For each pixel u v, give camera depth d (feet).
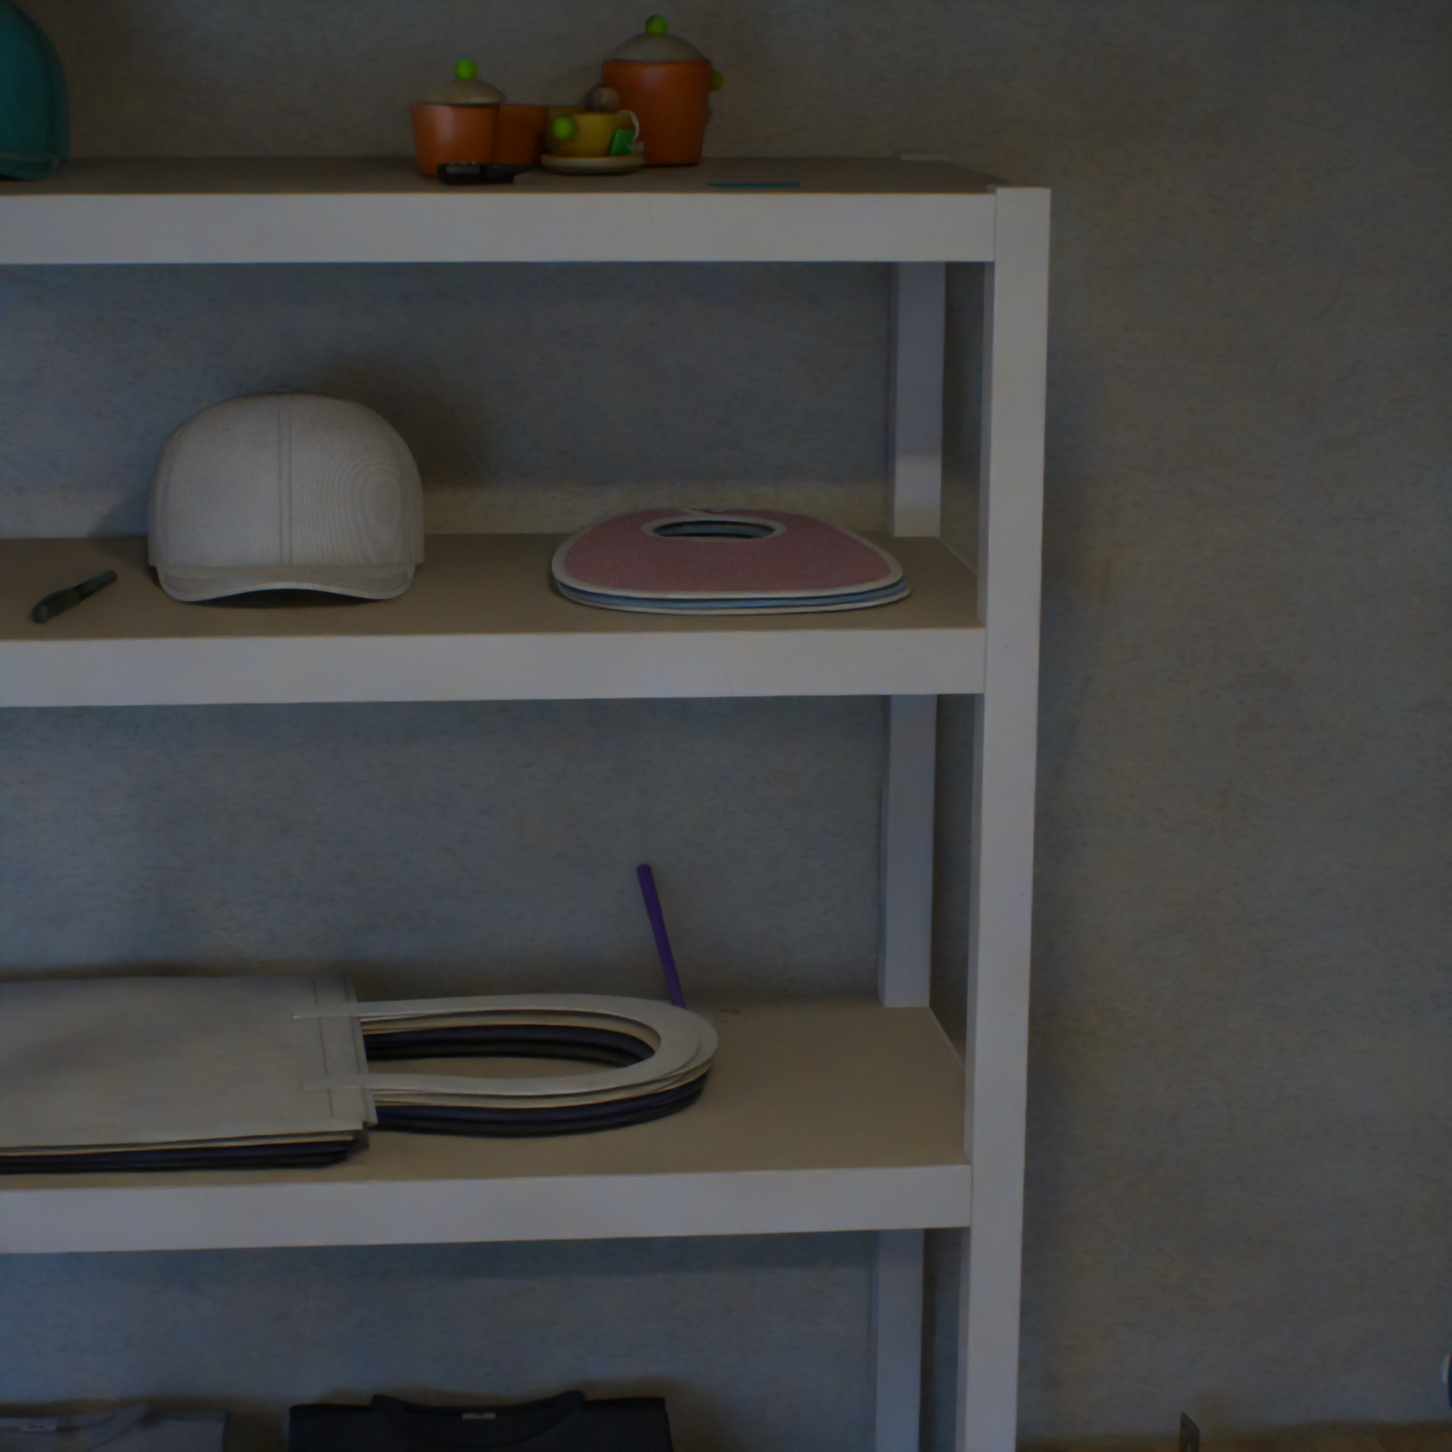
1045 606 8.716
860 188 7.255
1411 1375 9.253
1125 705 8.790
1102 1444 9.196
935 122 8.441
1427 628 8.835
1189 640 8.774
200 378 8.376
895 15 8.378
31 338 8.313
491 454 8.489
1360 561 8.780
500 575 7.887
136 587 7.705
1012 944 7.471
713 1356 9.026
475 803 8.661
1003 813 7.410
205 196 6.969
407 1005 8.291
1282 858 8.918
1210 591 8.754
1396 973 9.015
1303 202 8.578
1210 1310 9.151
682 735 8.683
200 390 8.382
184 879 8.621
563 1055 8.244
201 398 8.386
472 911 8.716
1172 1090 9.014
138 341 8.342
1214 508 8.711
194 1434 8.539
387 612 7.439
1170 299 8.592
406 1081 7.793
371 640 7.189
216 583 7.509
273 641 7.167
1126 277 8.569
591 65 8.325
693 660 7.270
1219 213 8.561
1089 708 8.781
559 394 8.477
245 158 8.139
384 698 7.216
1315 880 8.939
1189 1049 8.996
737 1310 9.008
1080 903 8.883
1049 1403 9.155
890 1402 8.915
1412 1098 9.091
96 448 8.383
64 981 8.432
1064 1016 8.941
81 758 8.532
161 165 7.868
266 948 8.679
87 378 8.347
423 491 8.490
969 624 7.365
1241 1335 9.175
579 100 8.339
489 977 8.756
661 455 8.535
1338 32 8.501
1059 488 8.658
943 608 7.541
